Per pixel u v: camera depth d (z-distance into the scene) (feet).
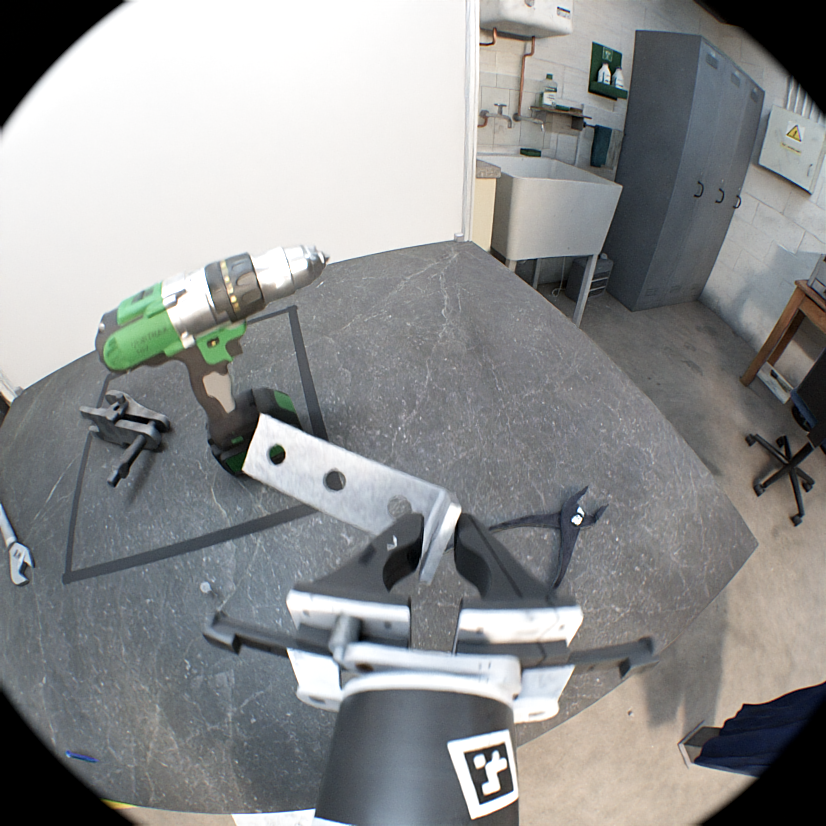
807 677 1.546
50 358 1.661
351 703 0.244
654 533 0.999
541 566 0.971
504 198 3.562
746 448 4.041
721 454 4.020
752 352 5.686
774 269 4.545
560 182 3.298
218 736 0.597
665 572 0.901
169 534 1.028
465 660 0.281
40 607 0.714
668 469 1.161
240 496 1.146
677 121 3.371
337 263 2.286
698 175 4.039
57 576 0.828
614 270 6.440
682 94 2.952
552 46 3.161
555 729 2.162
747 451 4.002
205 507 1.110
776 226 4.068
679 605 0.817
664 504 1.066
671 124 3.513
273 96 1.317
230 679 0.729
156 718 0.586
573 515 1.040
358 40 1.206
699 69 2.380
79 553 0.918
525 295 1.956
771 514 3.245
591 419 1.340
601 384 1.470
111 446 1.285
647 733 1.918
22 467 1.164
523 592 0.392
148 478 1.180
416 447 1.279
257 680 0.739
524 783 1.814
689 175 4.017
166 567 0.944
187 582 0.919
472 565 0.487
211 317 0.781
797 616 2.176
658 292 6.150
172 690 0.667
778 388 4.692
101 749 0.432
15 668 0.482
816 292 3.050
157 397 1.489
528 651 0.319
